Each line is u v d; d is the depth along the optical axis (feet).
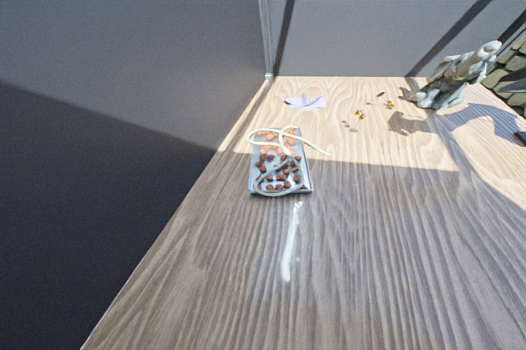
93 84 0.785
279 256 1.185
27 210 0.661
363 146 1.868
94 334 0.972
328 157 1.789
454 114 2.157
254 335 0.930
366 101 2.496
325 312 0.975
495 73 5.117
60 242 0.772
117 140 0.925
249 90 2.554
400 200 1.412
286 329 0.938
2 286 0.635
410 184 1.509
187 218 1.419
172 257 1.223
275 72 3.256
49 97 0.663
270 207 1.441
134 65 0.941
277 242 1.248
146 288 1.106
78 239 0.835
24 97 0.607
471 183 1.479
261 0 2.281
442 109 2.205
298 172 1.673
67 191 0.764
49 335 0.793
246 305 1.018
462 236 1.200
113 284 1.048
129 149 0.996
